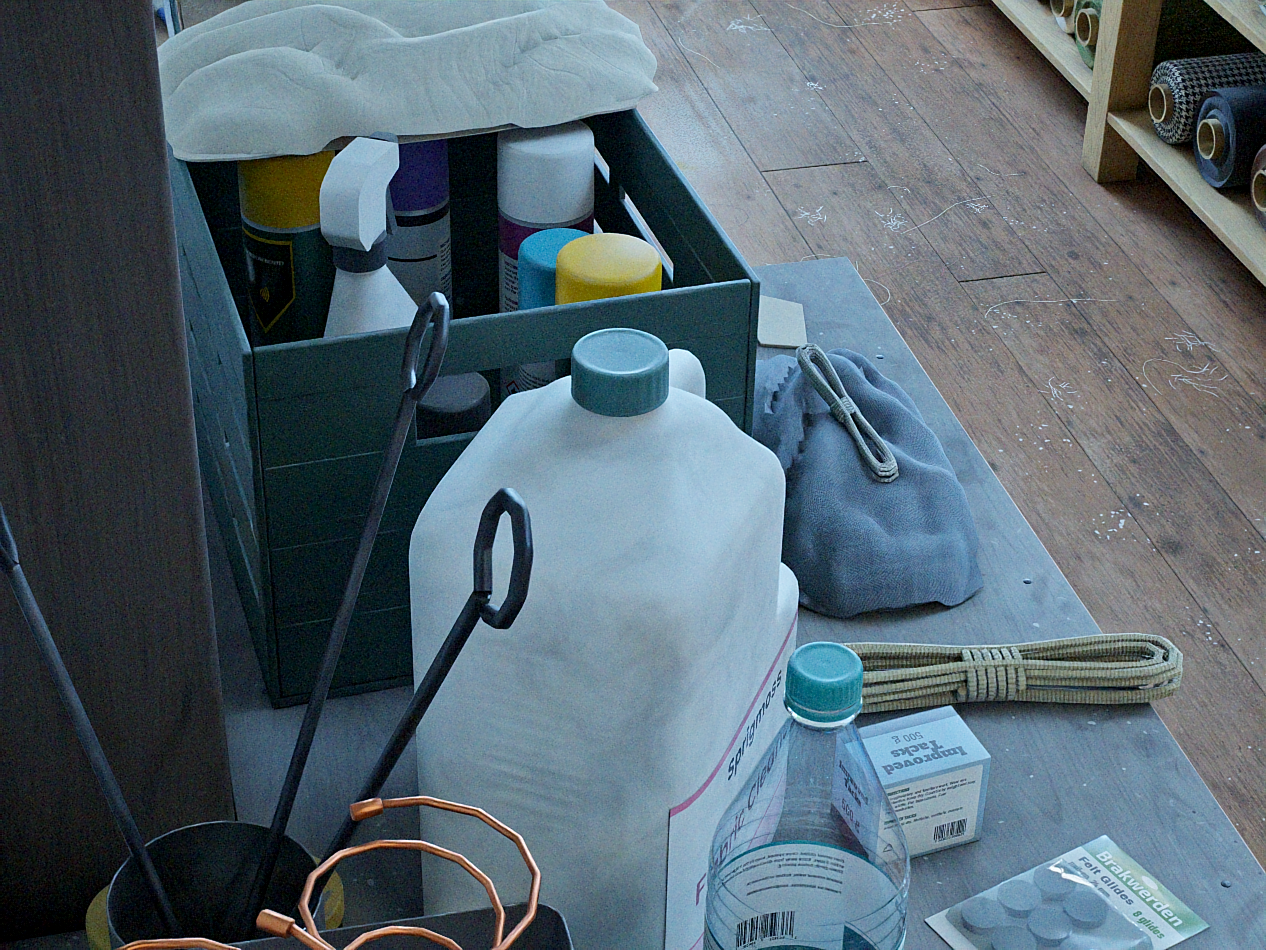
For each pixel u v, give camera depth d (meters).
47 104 1.031
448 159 1.718
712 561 1.103
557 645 1.099
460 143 1.713
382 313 1.467
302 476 1.353
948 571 1.530
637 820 1.145
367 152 1.435
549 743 1.134
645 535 1.100
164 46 1.542
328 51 1.509
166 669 1.212
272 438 1.333
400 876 1.322
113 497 1.148
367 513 1.065
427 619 1.125
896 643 1.455
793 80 4.247
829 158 3.993
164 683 1.216
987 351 3.484
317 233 1.549
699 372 1.238
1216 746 2.758
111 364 1.108
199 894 1.130
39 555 1.155
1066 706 1.456
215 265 1.377
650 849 1.157
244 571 1.470
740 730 1.202
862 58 4.332
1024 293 3.628
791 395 1.628
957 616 1.529
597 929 1.190
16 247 1.064
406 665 1.450
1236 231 3.529
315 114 1.487
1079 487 3.195
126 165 1.055
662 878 1.170
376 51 1.501
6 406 1.106
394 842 0.918
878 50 4.362
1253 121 3.553
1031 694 1.451
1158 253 3.742
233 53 1.511
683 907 1.192
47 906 1.278
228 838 1.114
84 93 1.032
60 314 1.087
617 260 1.408
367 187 1.419
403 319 1.491
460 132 1.520
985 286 3.644
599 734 1.120
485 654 1.119
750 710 1.214
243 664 1.473
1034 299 3.613
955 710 1.450
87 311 1.090
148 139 1.051
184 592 1.188
